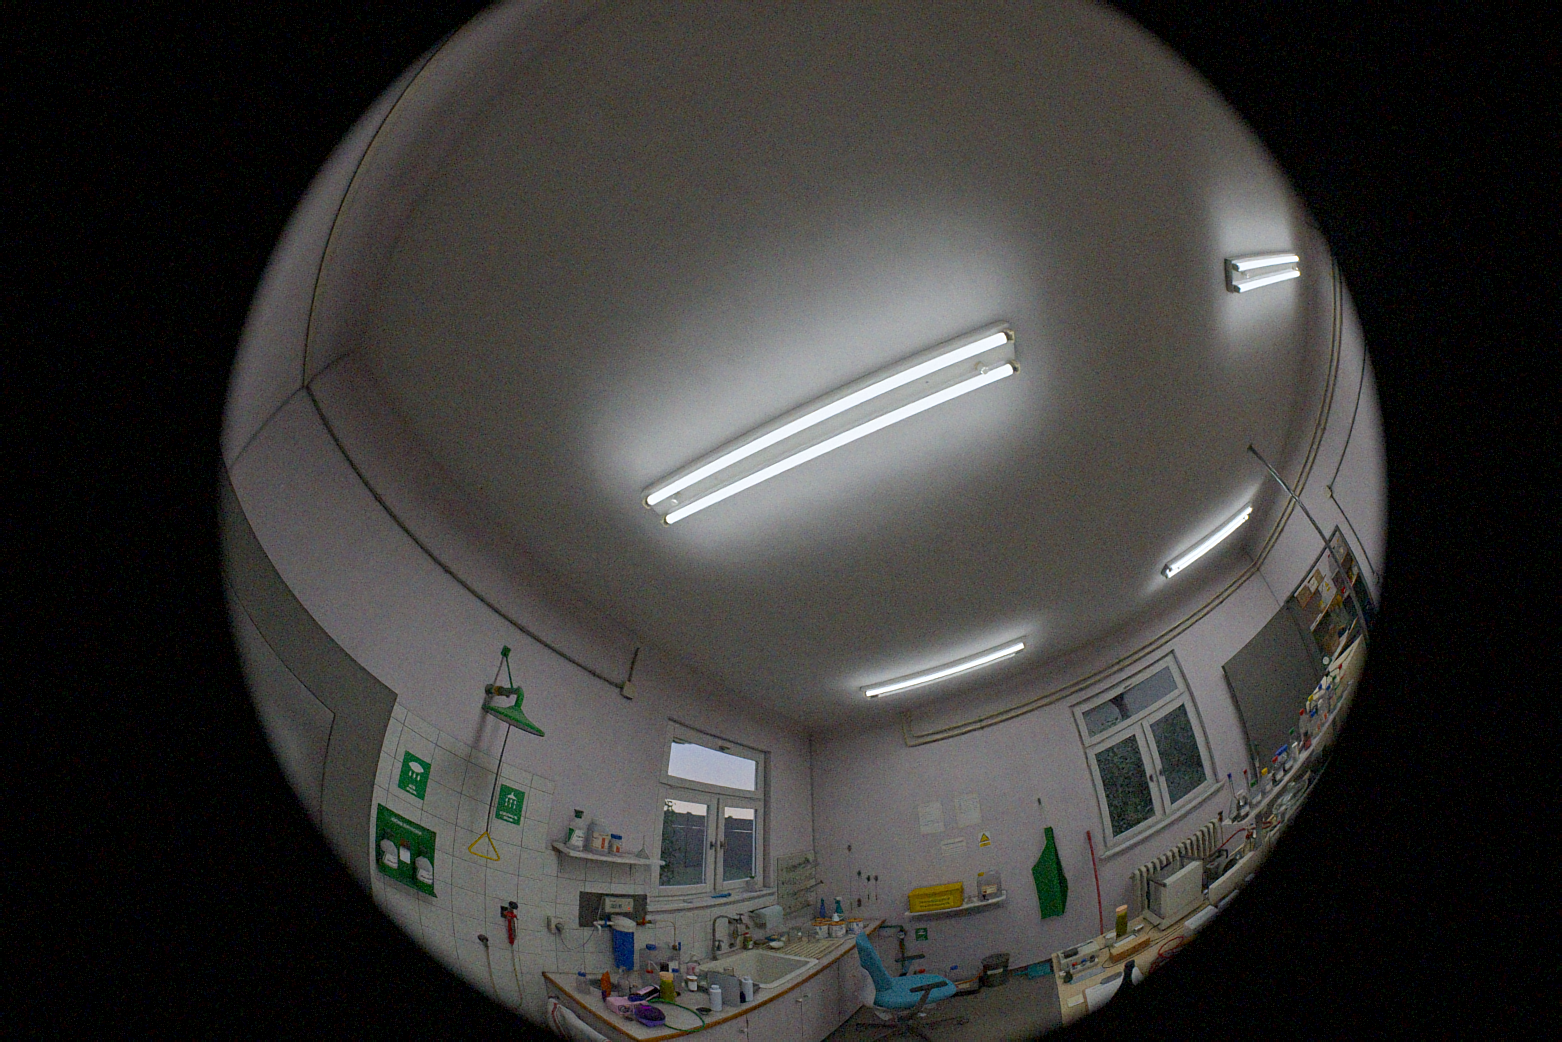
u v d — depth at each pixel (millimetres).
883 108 446
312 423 380
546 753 1044
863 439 1036
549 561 1400
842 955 910
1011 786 1949
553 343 787
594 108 377
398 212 312
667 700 1871
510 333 742
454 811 499
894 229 654
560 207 545
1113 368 834
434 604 874
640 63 310
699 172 551
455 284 593
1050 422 984
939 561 1419
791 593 1532
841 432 974
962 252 677
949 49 289
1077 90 263
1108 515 1282
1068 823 1441
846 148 525
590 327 774
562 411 929
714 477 1066
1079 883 963
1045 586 1618
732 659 1992
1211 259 456
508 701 1015
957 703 2725
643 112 419
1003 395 931
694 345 837
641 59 301
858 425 960
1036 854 1390
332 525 478
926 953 1046
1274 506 1152
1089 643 2336
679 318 787
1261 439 912
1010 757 2135
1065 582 1614
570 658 1406
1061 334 789
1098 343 788
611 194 554
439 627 860
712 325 806
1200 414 893
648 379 889
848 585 1503
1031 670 2521
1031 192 539
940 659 2109
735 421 988
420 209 368
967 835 1814
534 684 1174
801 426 927
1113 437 1009
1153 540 1444
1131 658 2045
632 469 1084
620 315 765
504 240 560
